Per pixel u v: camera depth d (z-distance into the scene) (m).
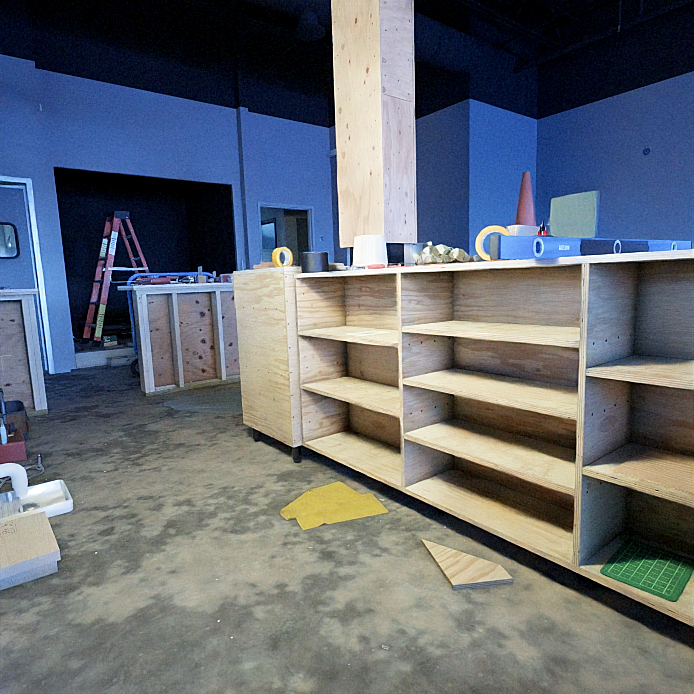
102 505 2.068
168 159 6.129
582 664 1.141
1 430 2.601
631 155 6.536
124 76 5.738
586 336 1.227
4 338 3.556
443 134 6.937
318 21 4.893
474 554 1.606
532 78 7.363
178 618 1.347
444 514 1.884
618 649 1.182
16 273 5.170
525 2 6.321
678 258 1.050
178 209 8.110
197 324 4.442
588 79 6.865
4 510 2.043
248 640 1.255
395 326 2.217
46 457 2.690
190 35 6.162
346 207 2.425
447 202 7.016
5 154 4.966
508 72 6.990
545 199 7.569
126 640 1.271
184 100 6.187
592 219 1.827
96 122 5.601
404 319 1.770
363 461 2.137
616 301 1.314
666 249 1.742
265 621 1.323
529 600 1.371
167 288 4.075
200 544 1.728
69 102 5.421
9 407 3.255
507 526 1.542
